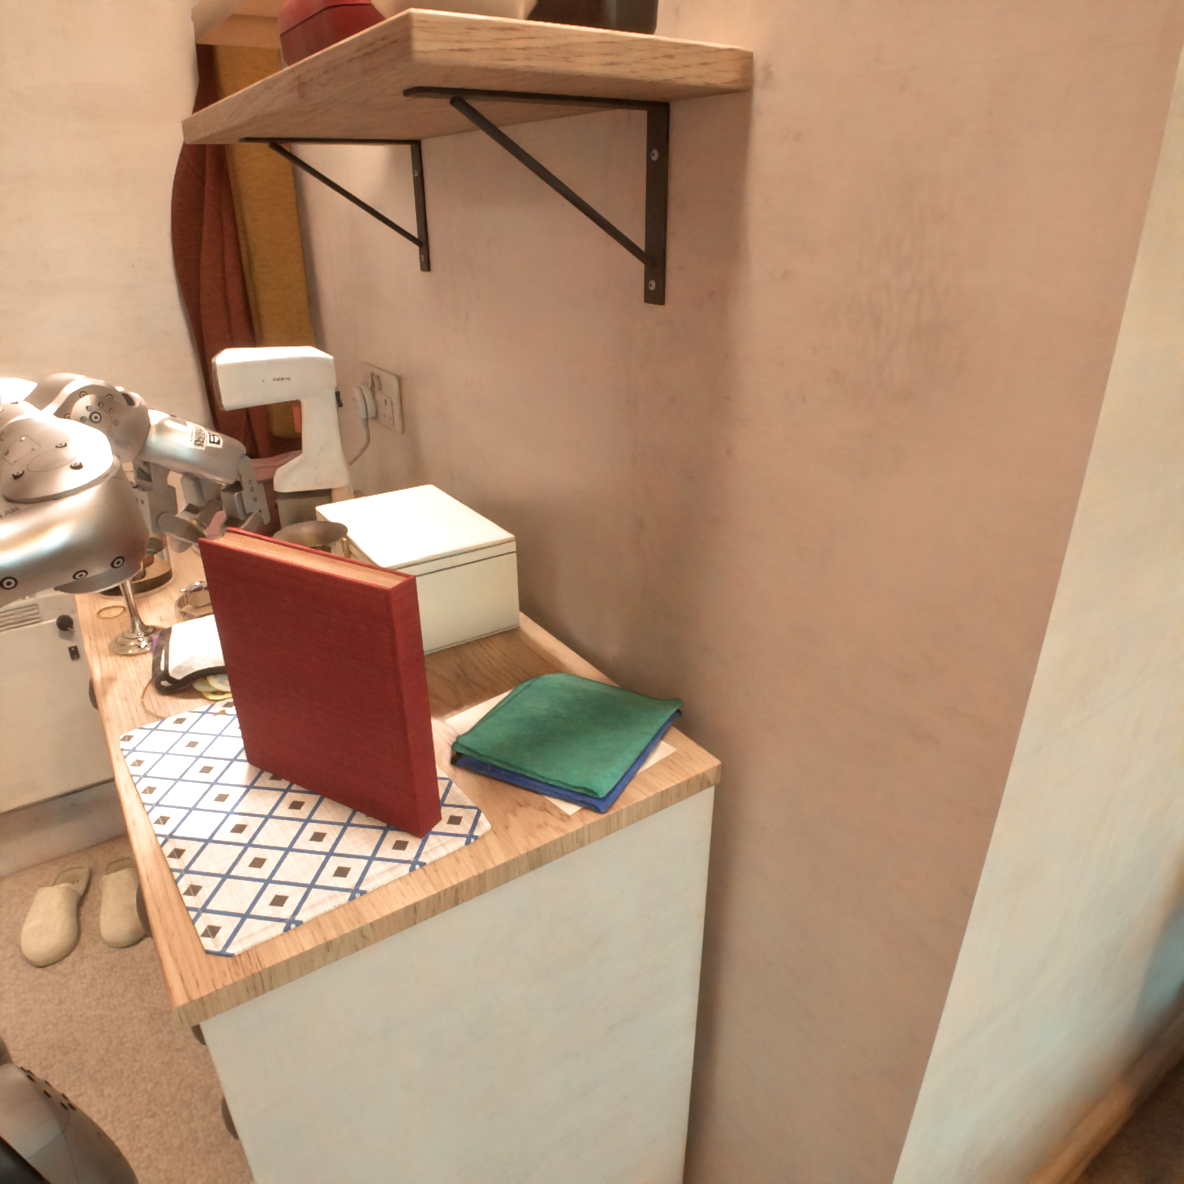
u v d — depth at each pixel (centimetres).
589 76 47.7
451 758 72.2
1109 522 46.2
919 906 59.6
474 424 101.6
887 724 58.1
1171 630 58.5
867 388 52.6
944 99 43.6
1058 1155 107.8
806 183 52.5
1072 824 61.2
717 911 82.6
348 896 57.5
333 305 135.0
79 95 136.7
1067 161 39.3
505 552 89.4
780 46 51.4
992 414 46.0
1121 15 35.7
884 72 46.0
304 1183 62.2
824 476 57.4
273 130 78.4
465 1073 68.2
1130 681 57.3
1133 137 36.7
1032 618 46.9
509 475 97.1
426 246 100.0
